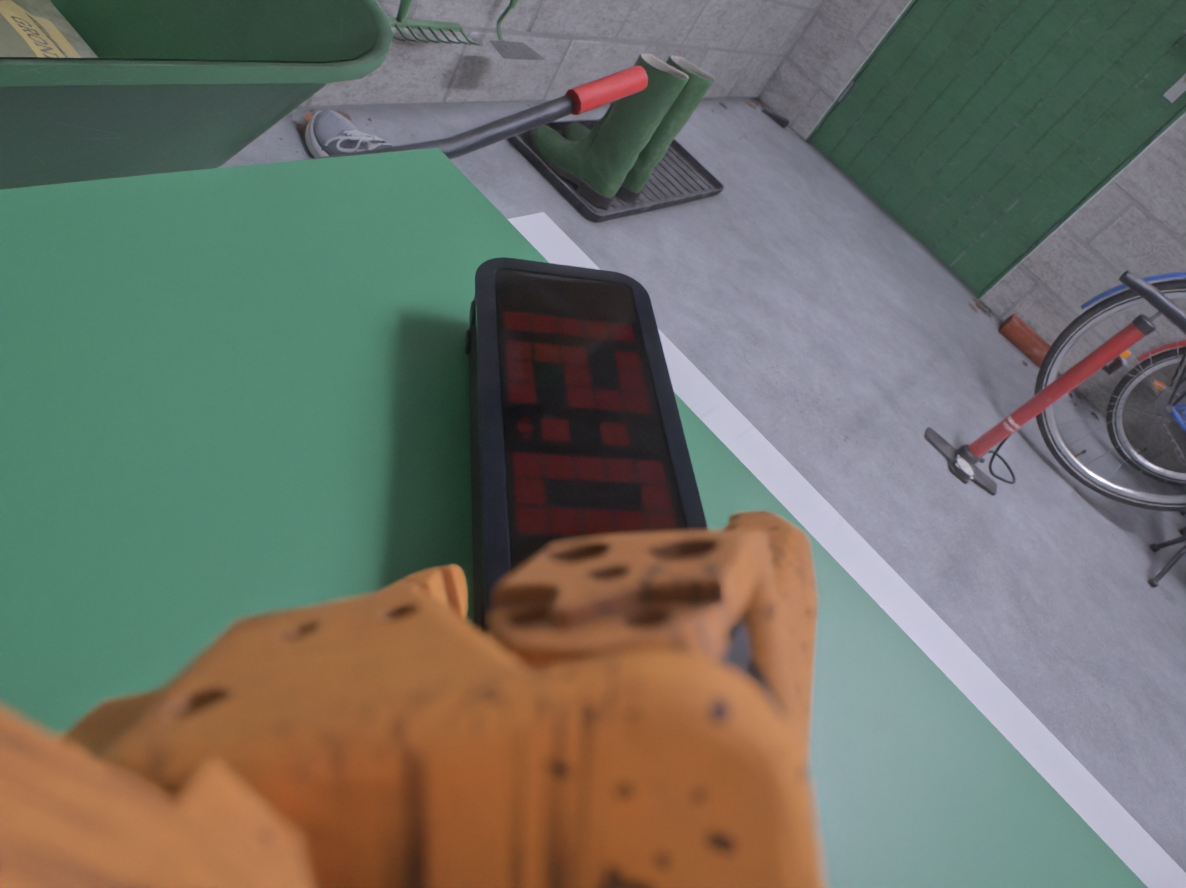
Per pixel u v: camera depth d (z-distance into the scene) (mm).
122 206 241
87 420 192
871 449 1845
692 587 54
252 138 693
